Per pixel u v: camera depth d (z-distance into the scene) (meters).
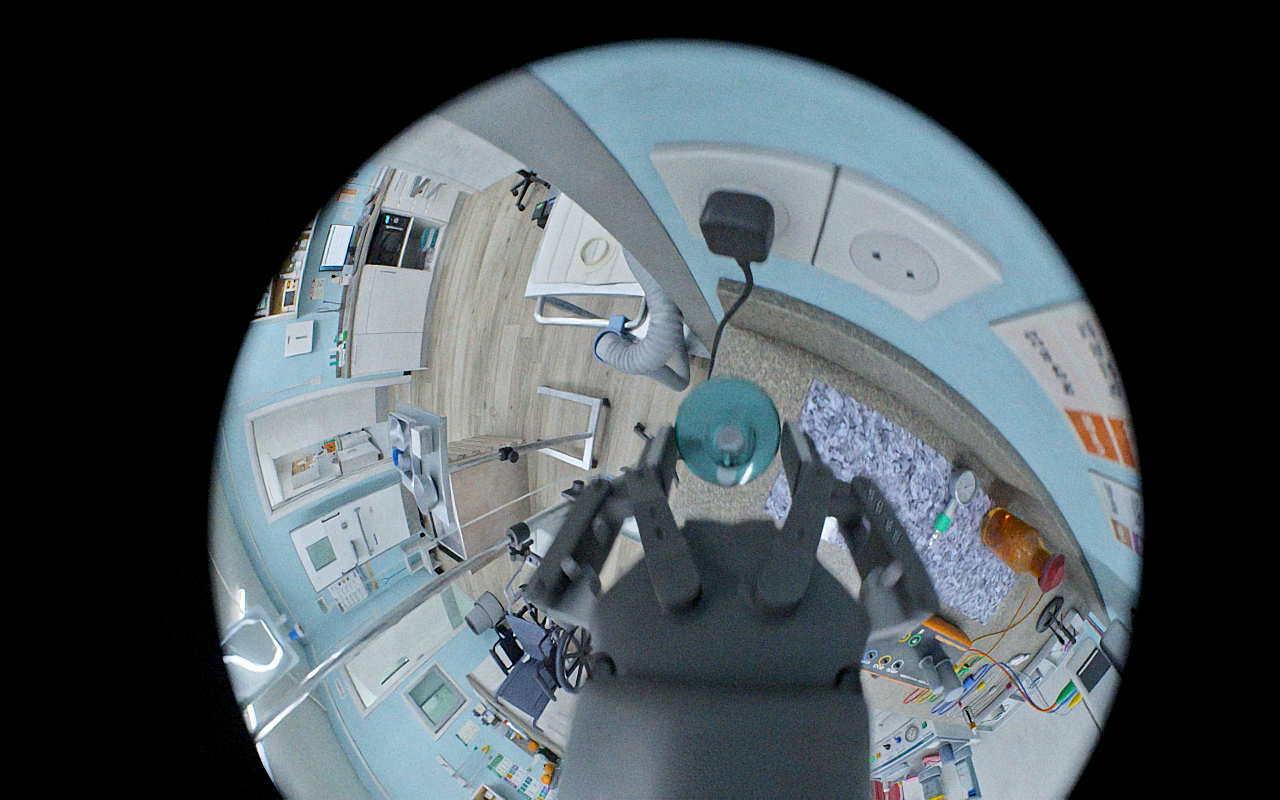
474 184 0.071
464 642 2.327
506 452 0.792
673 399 1.190
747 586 0.069
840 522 0.097
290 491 1.292
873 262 0.071
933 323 0.092
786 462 0.122
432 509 0.604
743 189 0.059
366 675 1.561
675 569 0.066
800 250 0.093
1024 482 0.132
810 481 0.089
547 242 0.353
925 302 0.073
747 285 0.142
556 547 0.089
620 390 1.248
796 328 0.207
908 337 0.129
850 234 0.061
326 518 1.123
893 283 0.077
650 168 0.060
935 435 0.233
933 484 0.255
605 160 0.052
